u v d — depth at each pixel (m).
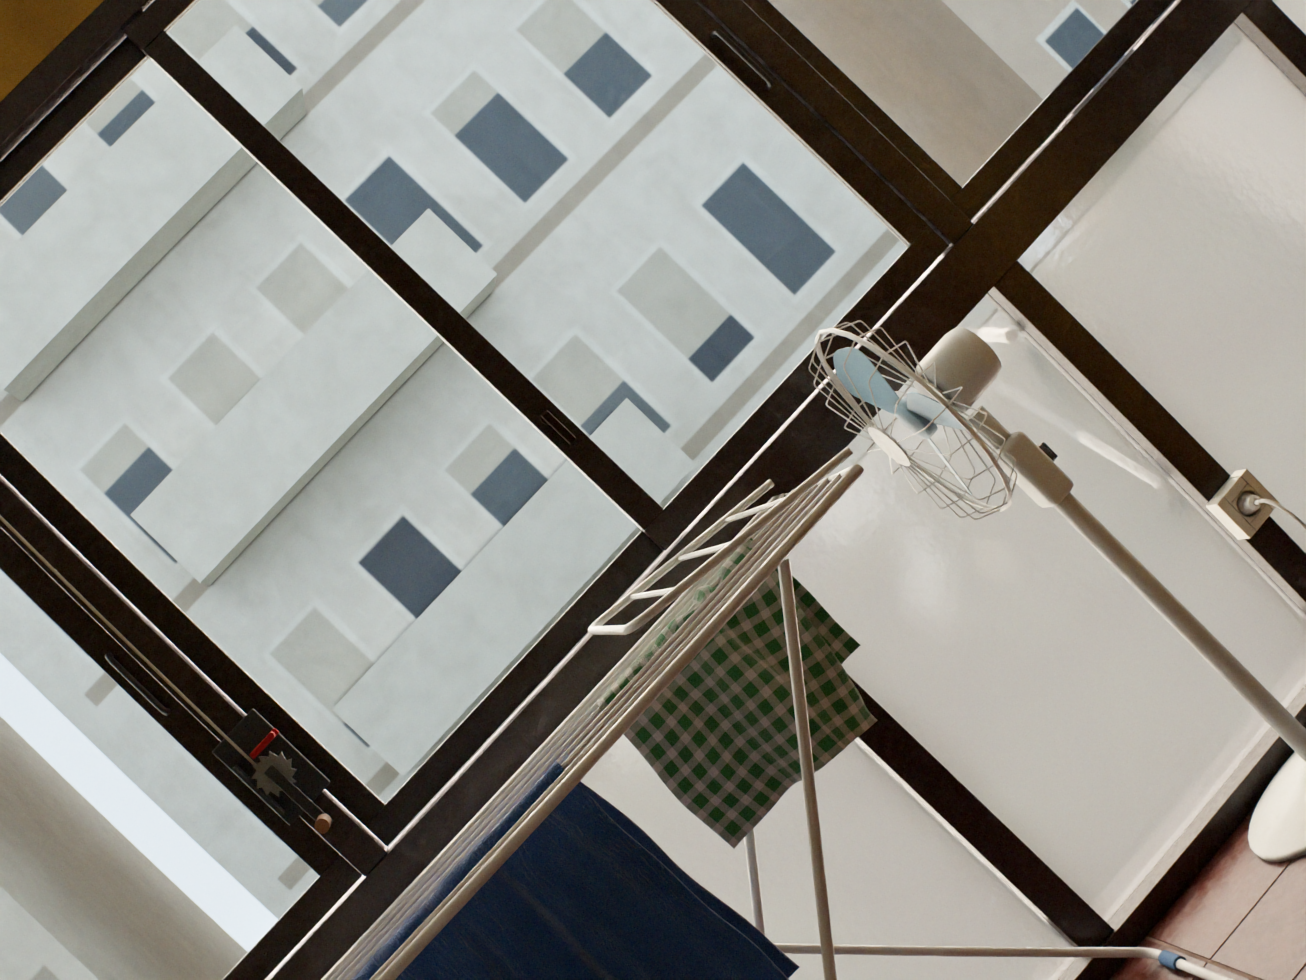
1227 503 3.008
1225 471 3.063
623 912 2.408
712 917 2.426
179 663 2.829
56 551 2.816
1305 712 3.041
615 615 2.909
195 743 2.834
